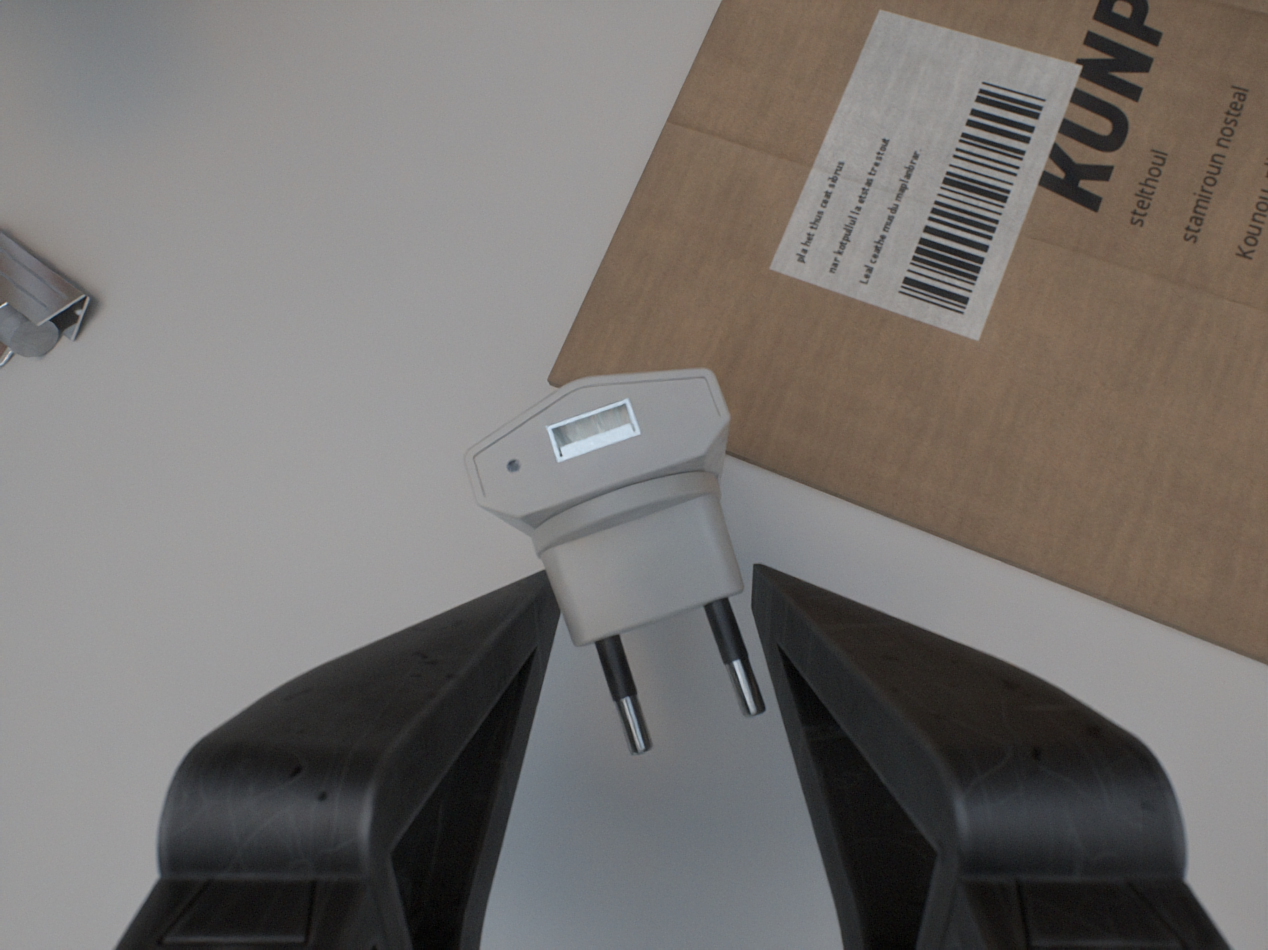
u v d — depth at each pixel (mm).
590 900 163
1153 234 177
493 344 190
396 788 74
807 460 173
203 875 69
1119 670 163
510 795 116
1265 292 172
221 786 70
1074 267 177
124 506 190
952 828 68
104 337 200
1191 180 178
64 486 193
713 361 180
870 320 179
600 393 116
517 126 202
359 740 74
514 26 208
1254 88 182
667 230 188
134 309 201
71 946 171
